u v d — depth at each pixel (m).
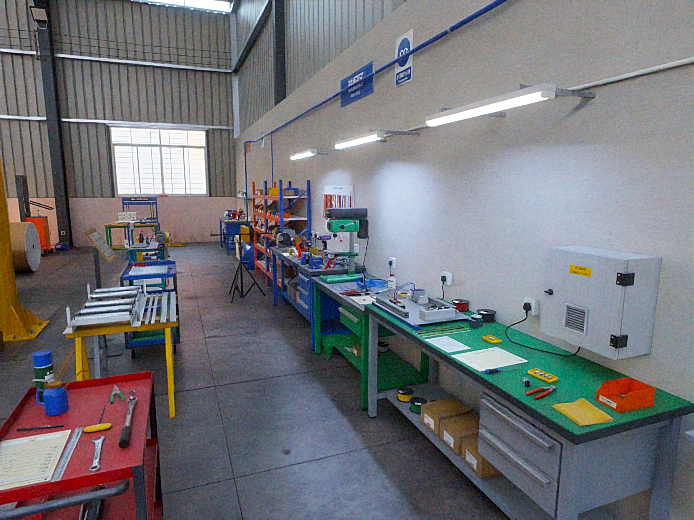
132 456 1.424
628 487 1.748
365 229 4.183
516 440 1.797
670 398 1.747
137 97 12.784
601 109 2.029
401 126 3.789
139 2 12.445
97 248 4.162
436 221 3.364
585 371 2.005
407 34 3.601
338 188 5.289
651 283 1.811
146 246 6.666
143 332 4.505
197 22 13.046
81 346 3.115
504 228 2.672
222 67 13.477
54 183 11.883
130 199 12.366
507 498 2.140
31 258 8.714
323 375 3.970
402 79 3.719
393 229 4.037
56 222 12.378
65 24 11.908
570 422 1.567
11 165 11.948
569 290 1.988
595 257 1.855
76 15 11.969
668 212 1.779
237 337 4.979
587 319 1.907
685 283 1.734
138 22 12.508
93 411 1.710
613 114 1.975
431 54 3.300
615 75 1.956
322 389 3.694
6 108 11.722
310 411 3.329
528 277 2.511
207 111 13.512
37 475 1.327
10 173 11.967
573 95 2.009
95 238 4.306
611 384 1.740
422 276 3.603
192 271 8.922
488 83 2.733
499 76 2.639
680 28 1.699
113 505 1.662
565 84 2.205
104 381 1.936
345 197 5.089
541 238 2.406
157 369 4.098
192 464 2.689
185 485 2.499
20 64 11.688
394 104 3.884
